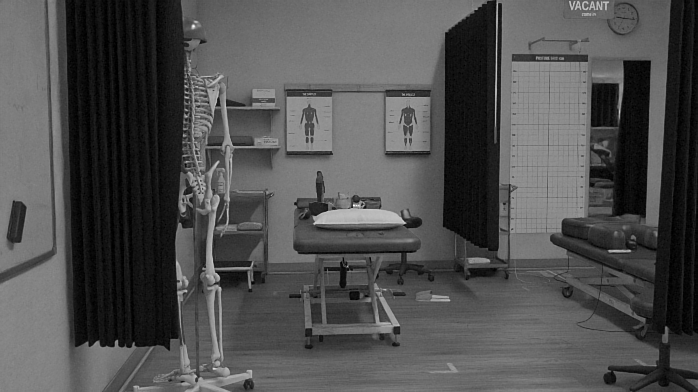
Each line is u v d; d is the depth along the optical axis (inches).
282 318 189.39
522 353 157.60
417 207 255.98
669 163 109.63
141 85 101.94
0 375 81.12
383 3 249.23
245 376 133.33
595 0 99.51
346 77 250.26
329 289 198.35
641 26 257.24
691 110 109.62
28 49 88.98
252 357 155.11
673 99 108.62
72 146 102.90
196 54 242.02
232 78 247.15
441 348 161.54
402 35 250.65
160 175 103.79
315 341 167.45
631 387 125.81
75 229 104.04
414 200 255.69
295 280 241.44
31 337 90.60
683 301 112.67
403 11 250.01
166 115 102.75
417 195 255.63
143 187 103.41
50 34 98.52
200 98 121.40
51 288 98.07
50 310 97.61
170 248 103.33
